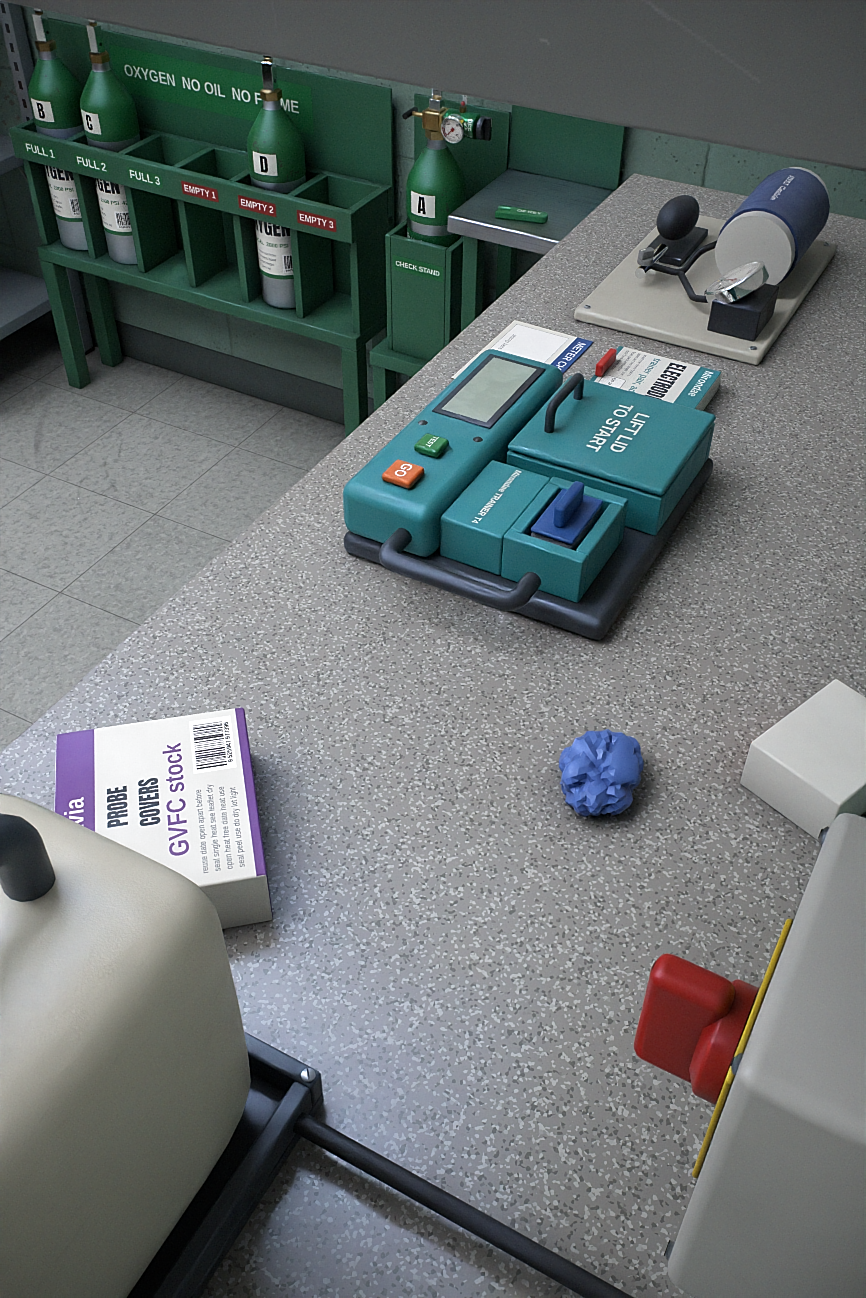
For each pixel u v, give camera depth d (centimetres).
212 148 251.5
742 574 104.0
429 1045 71.2
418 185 218.9
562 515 96.3
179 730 83.0
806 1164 33.2
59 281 280.0
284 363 285.5
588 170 217.5
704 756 88.4
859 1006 33.8
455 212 210.0
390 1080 69.6
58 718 90.6
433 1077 69.8
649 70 18.0
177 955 51.0
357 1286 61.5
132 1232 54.9
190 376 303.3
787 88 17.2
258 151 232.8
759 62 17.2
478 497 101.2
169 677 94.0
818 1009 33.7
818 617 99.9
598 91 18.6
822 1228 34.8
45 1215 46.9
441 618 99.4
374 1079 69.7
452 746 88.9
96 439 282.6
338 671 94.6
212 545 253.4
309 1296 61.2
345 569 104.0
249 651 96.3
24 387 299.3
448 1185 65.3
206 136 253.1
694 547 106.8
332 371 279.6
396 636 97.7
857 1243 34.4
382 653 96.2
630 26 17.8
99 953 49.4
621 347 128.6
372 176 239.4
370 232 237.2
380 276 246.6
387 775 86.7
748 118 17.7
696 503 111.6
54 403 294.0
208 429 286.3
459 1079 69.7
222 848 75.5
